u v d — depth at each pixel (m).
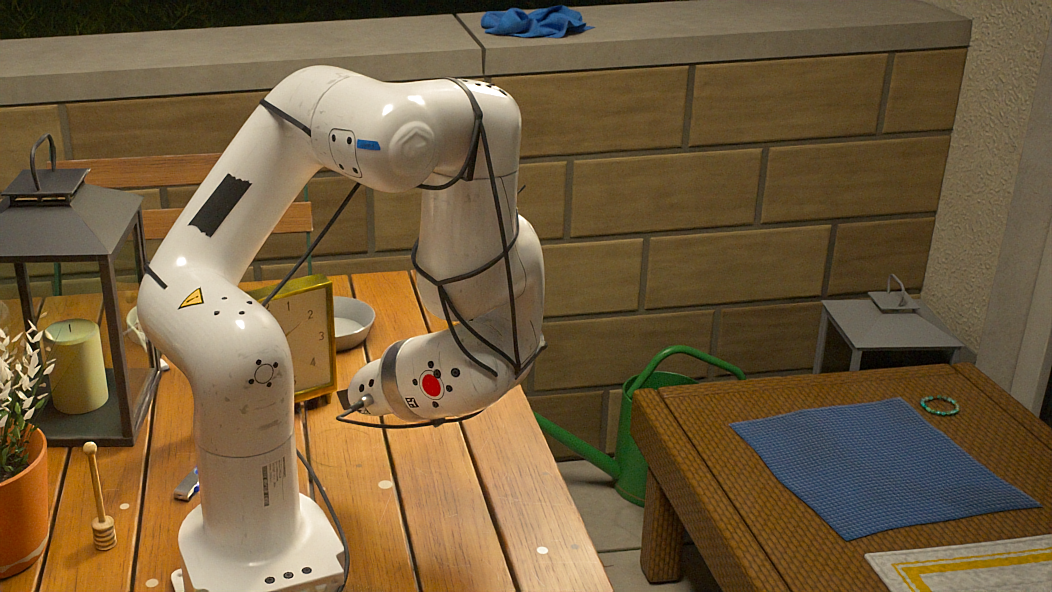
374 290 1.525
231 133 2.047
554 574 0.991
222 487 0.879
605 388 2.352
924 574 1.559
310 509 0.963
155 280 0.915
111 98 2.004
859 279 2.297
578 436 2.390
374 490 1.113
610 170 2.147
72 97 1.993
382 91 0.857
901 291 2.208
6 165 2.032
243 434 0.854
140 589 0.993
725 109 2.118
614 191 2.166
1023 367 2.151
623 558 2.118
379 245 2.165
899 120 2.162
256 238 0.959
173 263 0.920
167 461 1.172
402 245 2.170
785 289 2.291
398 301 1.492
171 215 1.779
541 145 2.113
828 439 1.865
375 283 1.545
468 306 0.943
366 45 2.075
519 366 0.996
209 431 0.860
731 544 1.640
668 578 2.039
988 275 2.107
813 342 2.350
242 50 2.075
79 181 1.151
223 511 0.889
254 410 0.847
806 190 2.204
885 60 2.108
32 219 1.128
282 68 2.009
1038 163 2.001
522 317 1.007
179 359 0.866
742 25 2.110
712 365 2.353
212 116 2.031
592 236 2.205
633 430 2.046
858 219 2.245
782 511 1.703
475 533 1.047
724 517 1.692
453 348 0.972
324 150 0.885
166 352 0.890
